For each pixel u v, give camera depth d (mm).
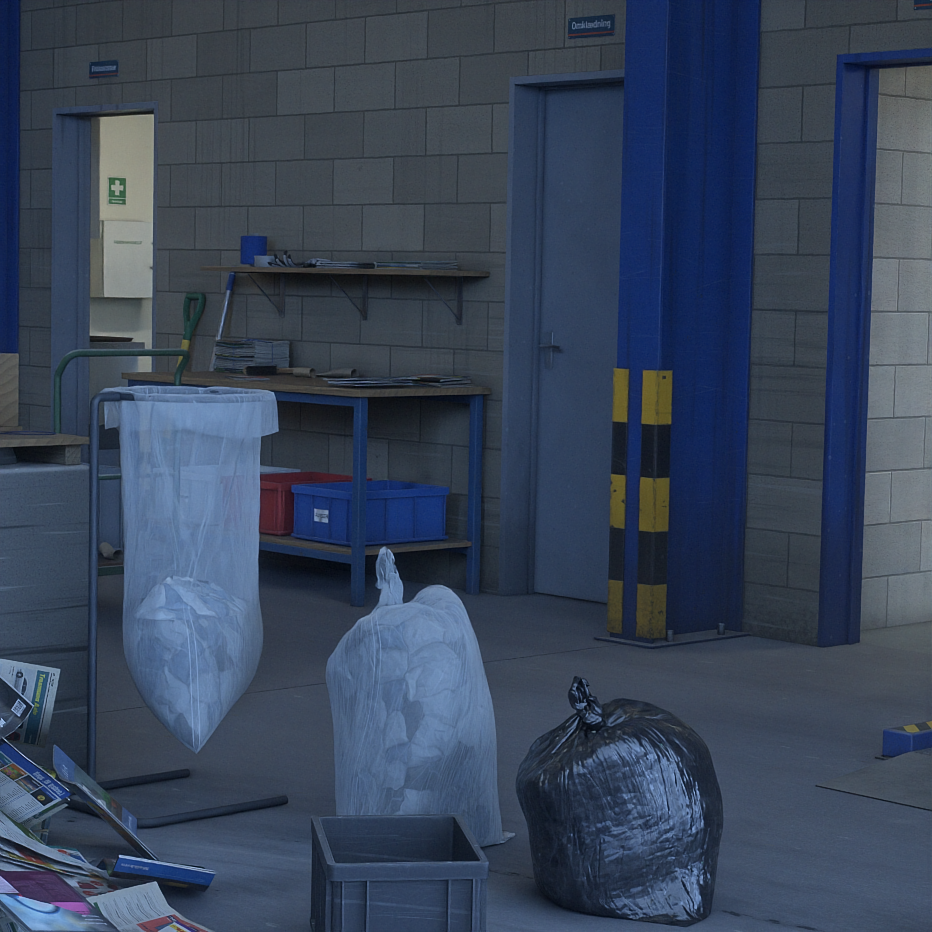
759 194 8624
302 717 6939
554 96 9594
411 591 9780
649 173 8339
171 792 5901
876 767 6265
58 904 4341
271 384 9587
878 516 8949
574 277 9551
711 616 8783
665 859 4817
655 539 8391
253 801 5720
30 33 12061
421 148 9944
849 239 8419
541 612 9240
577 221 9527
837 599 8521
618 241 9367
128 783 5945
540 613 9212
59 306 12016
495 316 9658
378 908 4345
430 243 9927
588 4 9210
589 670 7885
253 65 10746
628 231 8423
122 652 8057
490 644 8402
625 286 8444
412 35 9958
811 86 8431
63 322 12039
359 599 9290
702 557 8724
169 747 6460
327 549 9416
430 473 9983
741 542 8730
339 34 10301
